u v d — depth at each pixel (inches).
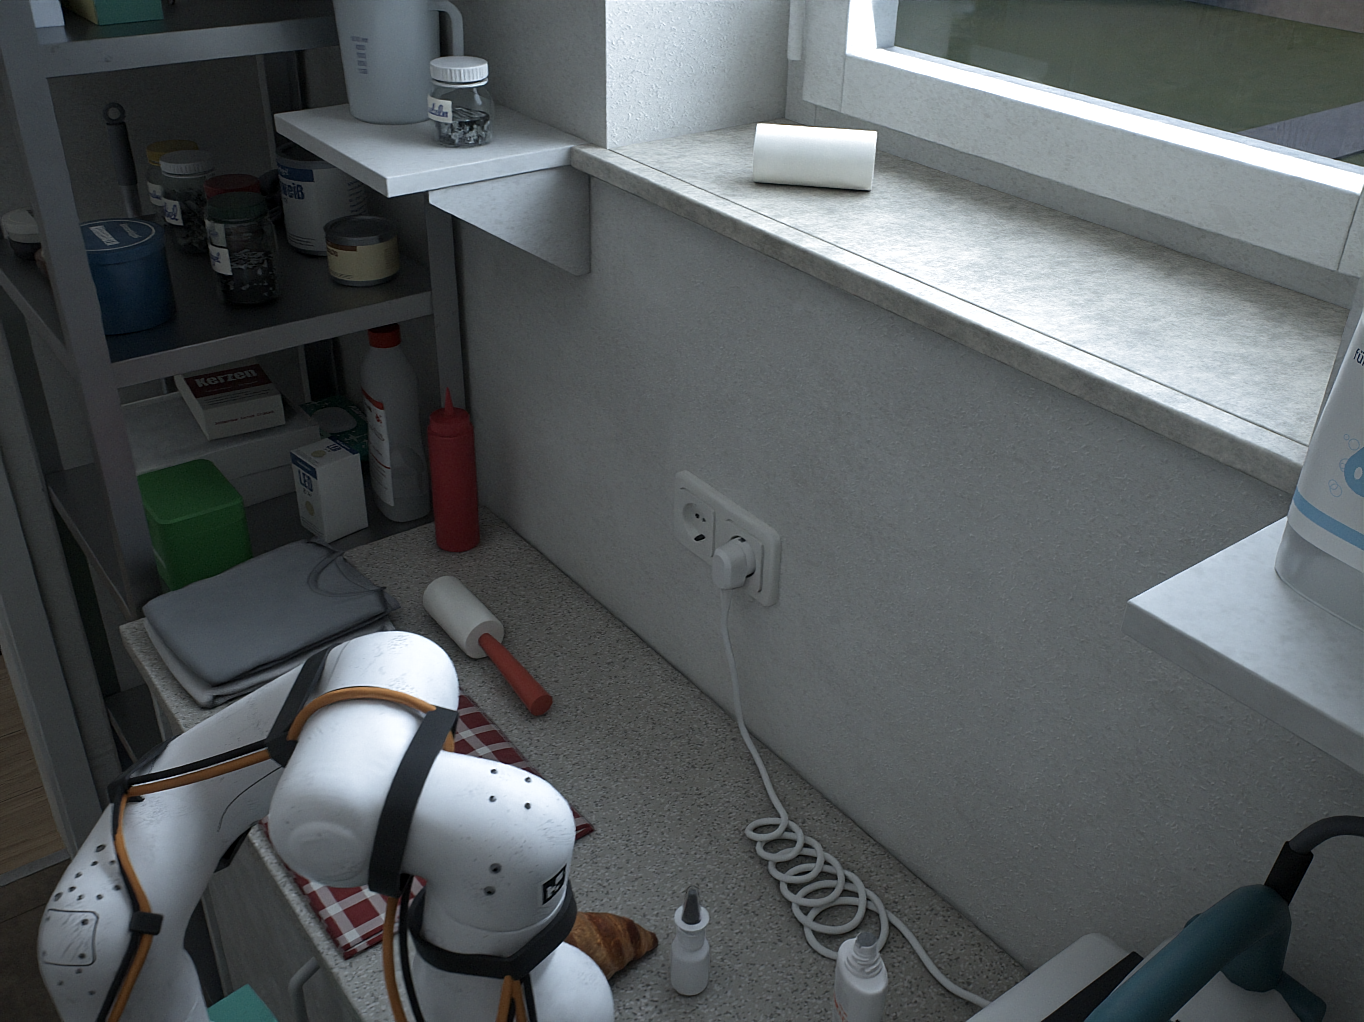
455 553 61.06
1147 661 33.79
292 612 54.73
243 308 56.62
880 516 40.77
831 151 42.23
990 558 37.36
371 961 40.89
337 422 72.04
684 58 47.41
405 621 56.36
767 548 45.68
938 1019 39.53
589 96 46.97
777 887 43.89
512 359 58.20
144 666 53.32
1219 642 22.07
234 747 32.75
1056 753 37.54
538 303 54.69
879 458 39.98
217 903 62.52
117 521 54.44
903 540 40.21
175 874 31.32
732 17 47.92
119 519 54.46
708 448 47.51
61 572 78.89
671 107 48.00
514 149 46.63
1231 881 33.71
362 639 31.21
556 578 59.47
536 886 27.33
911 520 39.64
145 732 74.92
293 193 60.90
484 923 27.57
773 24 49.20
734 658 50.40
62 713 82.43
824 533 43.37
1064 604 35.56
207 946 81.80
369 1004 39.52
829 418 41.37
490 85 52.52
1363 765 20.24
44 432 68.65
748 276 42.57
